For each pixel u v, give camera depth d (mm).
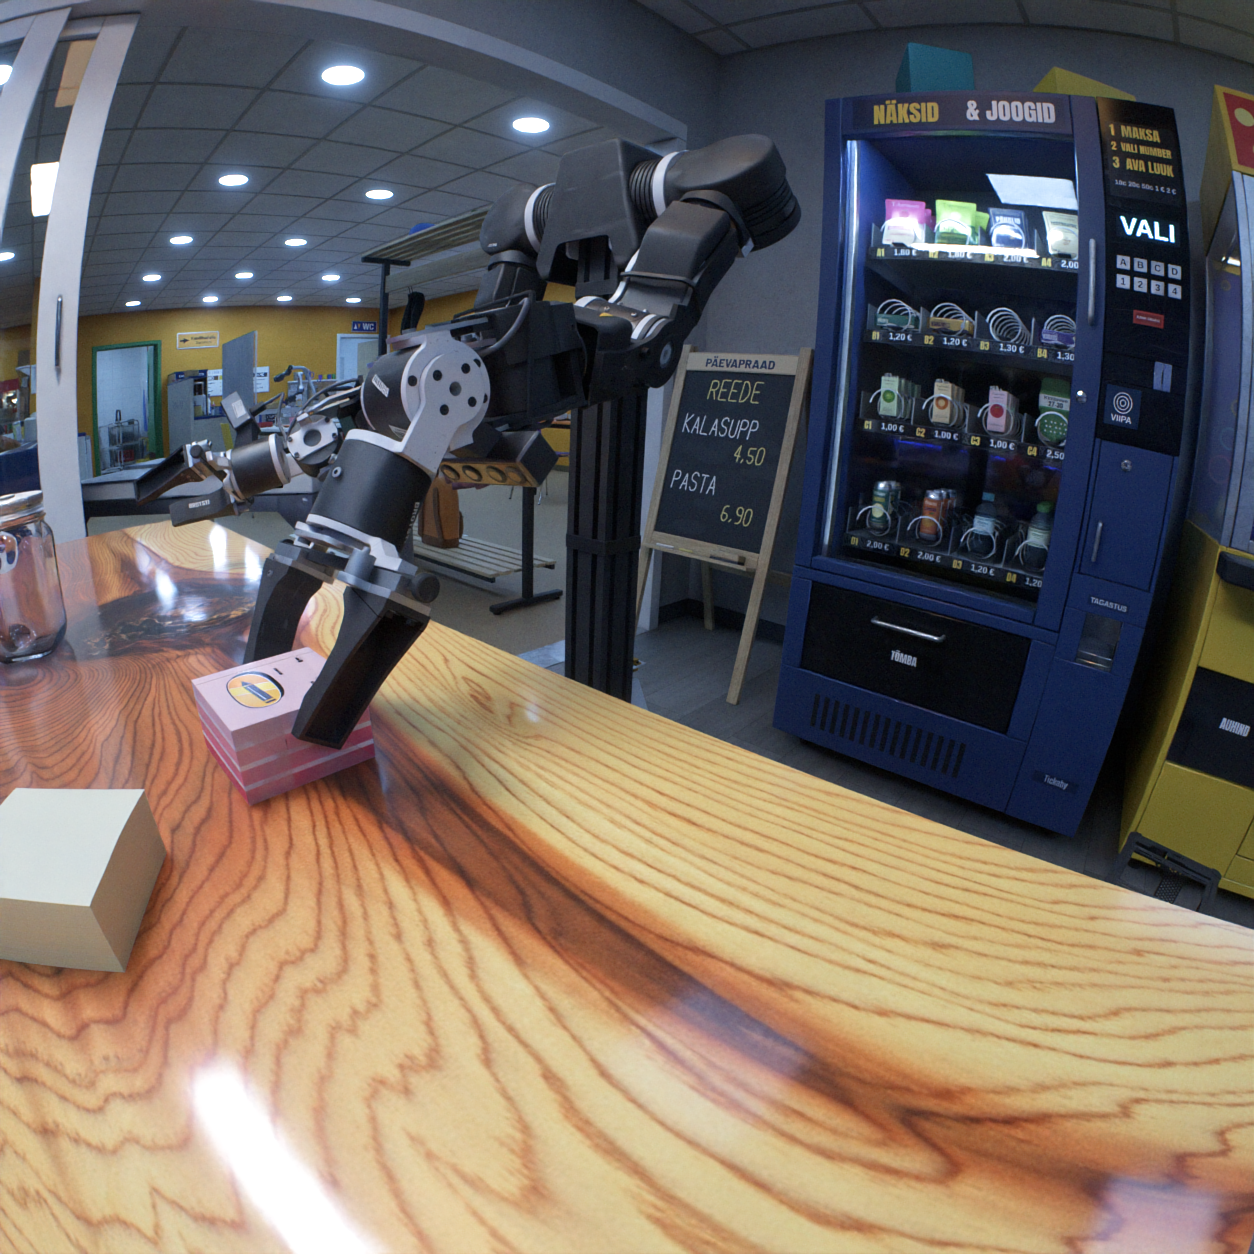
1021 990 195
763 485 2079
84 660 409
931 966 212
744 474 2121
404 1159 134
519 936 225
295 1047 162
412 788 311
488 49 1401
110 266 4409
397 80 2268
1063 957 208
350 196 4016
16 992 137
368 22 1116
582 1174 137
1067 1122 137
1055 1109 143
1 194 648
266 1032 165
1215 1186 88
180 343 7655
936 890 254
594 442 694
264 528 4549
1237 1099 117
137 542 801
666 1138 150
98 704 349
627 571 762
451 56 1394
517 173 3839
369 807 292
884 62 1745
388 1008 185
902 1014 192
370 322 10049
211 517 646
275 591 351
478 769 333
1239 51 760
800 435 2461
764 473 2075
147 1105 123
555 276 675
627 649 803
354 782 310
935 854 278
